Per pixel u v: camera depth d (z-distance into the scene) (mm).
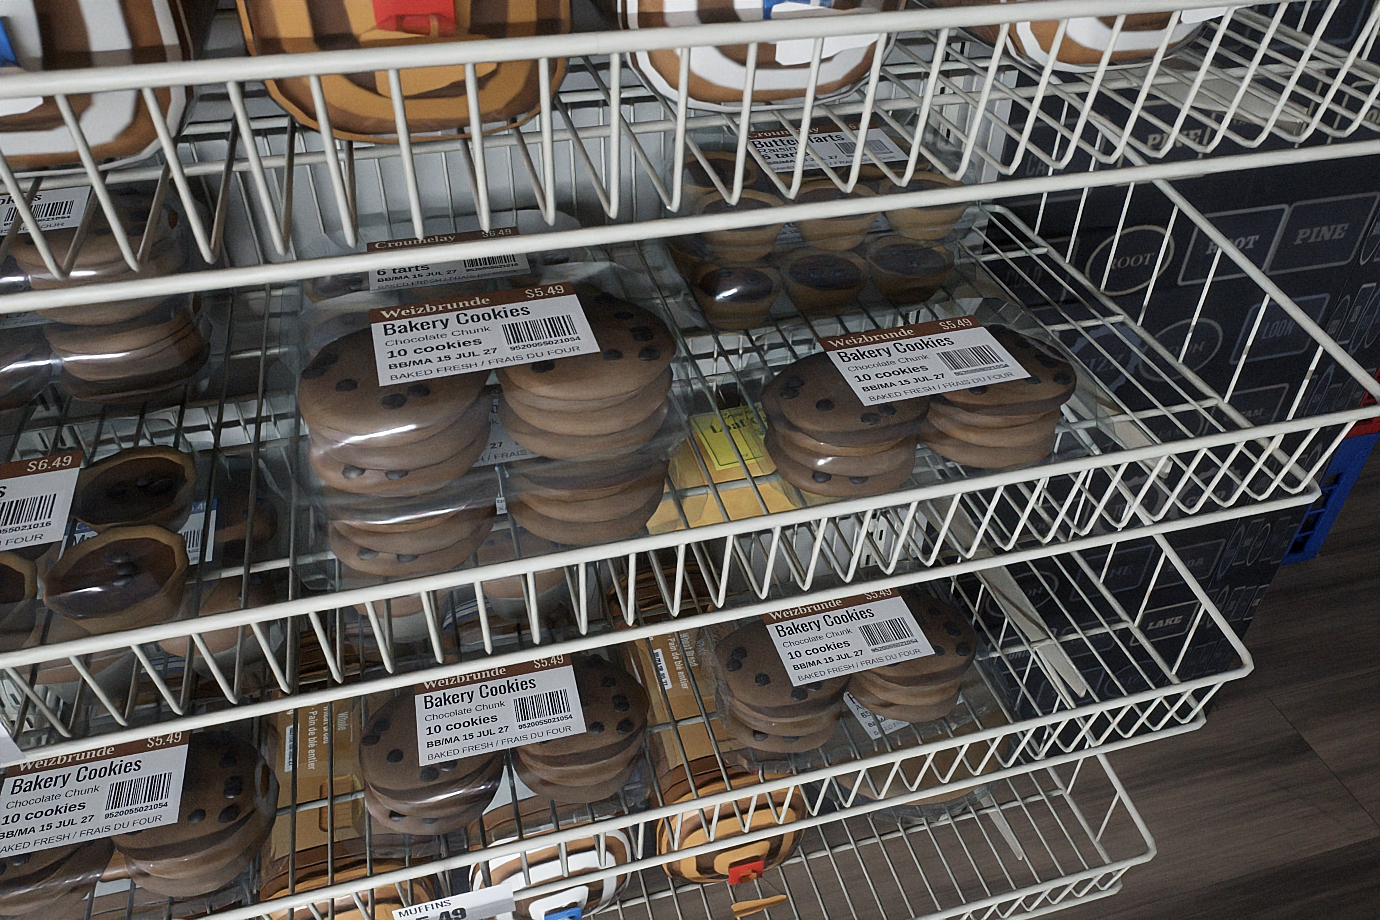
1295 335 1068
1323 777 1451
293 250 710
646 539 437
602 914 1283
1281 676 1588
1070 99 454
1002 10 335
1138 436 624
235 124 417
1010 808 1406
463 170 723
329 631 741
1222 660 1430
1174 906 1302
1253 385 1098
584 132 428
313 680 714
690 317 847
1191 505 1196
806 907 1294
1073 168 868
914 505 470
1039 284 934
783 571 1065
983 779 659
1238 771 1456
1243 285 1004
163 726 442
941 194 385
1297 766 1464
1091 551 1197
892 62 760
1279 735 1504
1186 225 939
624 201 769
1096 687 1383
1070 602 1248
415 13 347
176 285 328
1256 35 838
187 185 308
